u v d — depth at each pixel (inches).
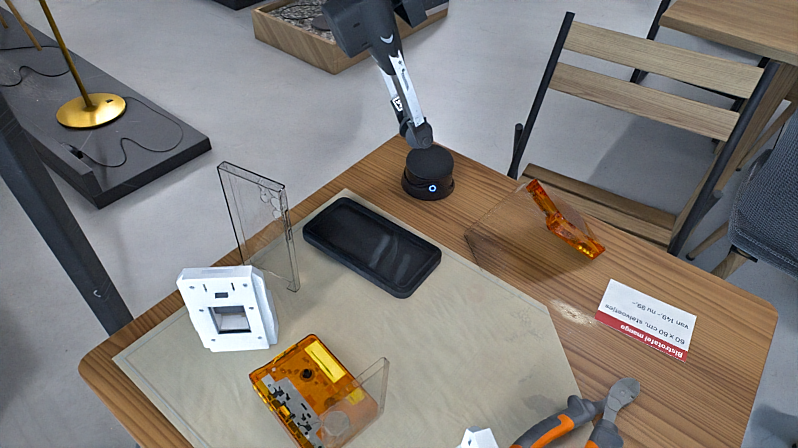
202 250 64.63
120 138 76.94
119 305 34.30
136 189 72.12
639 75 96.41
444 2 21.49
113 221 67.68
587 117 90.59
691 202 59.13
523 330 23.17
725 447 19.65
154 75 95.18
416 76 98.76
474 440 14.56
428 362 21.82
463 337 22.78
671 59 40.23
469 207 28.99
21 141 24.58
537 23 118.91
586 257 26.52
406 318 23.39
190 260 63.38
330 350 22.05
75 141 75.97
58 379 51.51
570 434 19.82
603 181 77.78
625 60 41.69
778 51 45.13
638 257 26.63
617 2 130.22
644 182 77.99
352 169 31.12
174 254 63.97
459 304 24.07
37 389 50.67
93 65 92.31
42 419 48.57
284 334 22.53
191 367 21.22
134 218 68.23
